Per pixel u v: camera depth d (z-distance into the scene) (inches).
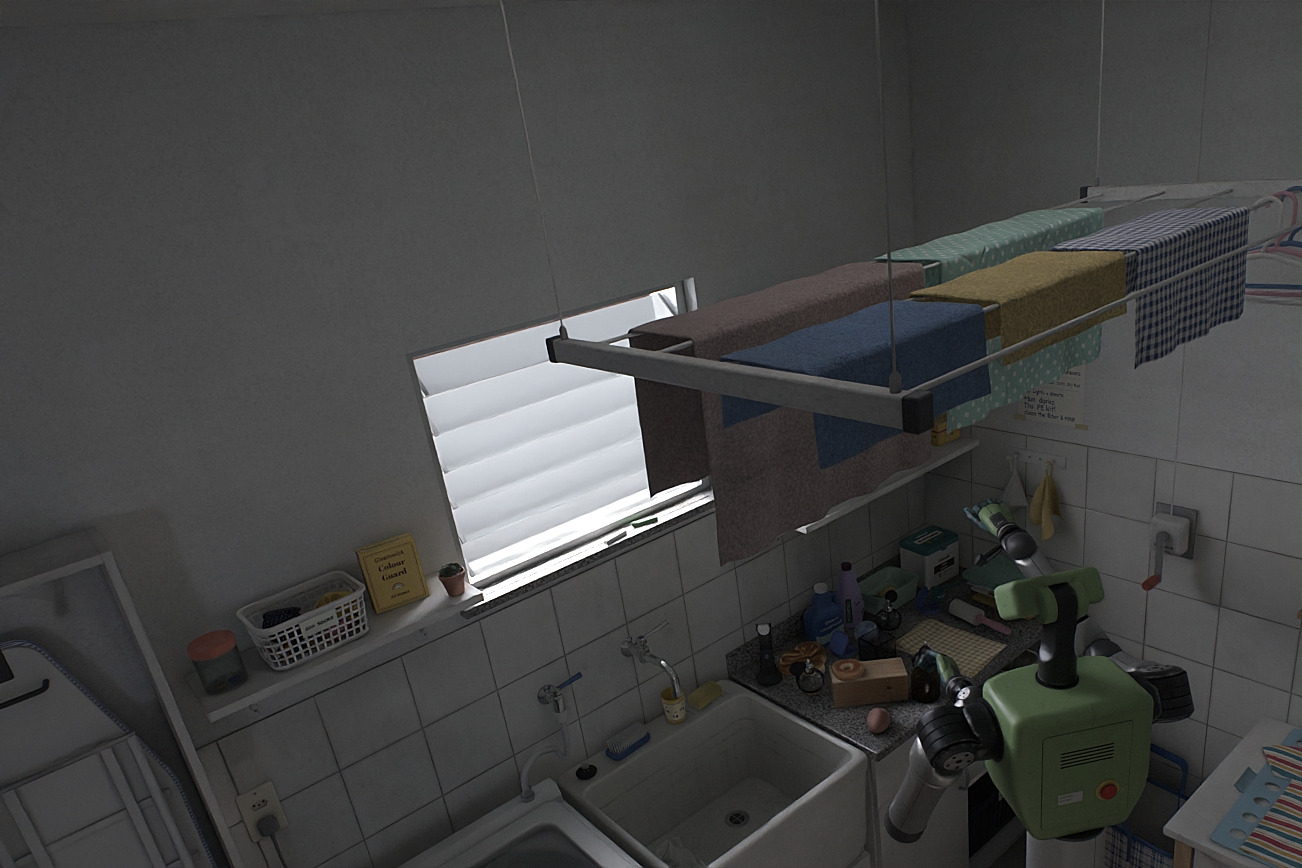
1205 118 85.17
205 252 65.51
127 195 61.84
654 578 99.22
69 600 64.46
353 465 75.75
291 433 72.05
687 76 87.85
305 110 67.54
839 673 98.94
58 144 58.91
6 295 58.96
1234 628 99.87
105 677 67.01
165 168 62.86
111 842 66.98
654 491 46.13
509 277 80.82
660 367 35.47
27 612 63.03
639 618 99.14
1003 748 69.48
